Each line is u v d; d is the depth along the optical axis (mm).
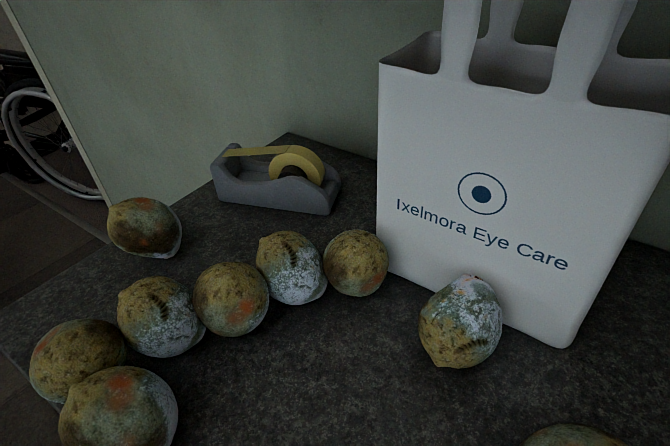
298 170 489
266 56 617
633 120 229
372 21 488
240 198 523
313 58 568
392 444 302
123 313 327
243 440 309
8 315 412
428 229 362
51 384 292
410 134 319
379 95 316
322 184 518
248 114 716
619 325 369
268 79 641
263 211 518
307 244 381
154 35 749
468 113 281
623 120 232
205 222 507
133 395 274
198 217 516
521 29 403
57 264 1782
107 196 1377
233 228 496
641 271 415
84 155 1289
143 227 418
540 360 347
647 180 242
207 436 313
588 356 348
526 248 314
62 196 2169
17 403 1315
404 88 300
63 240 1900
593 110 238
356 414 320
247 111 713
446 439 303
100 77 955
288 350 365
